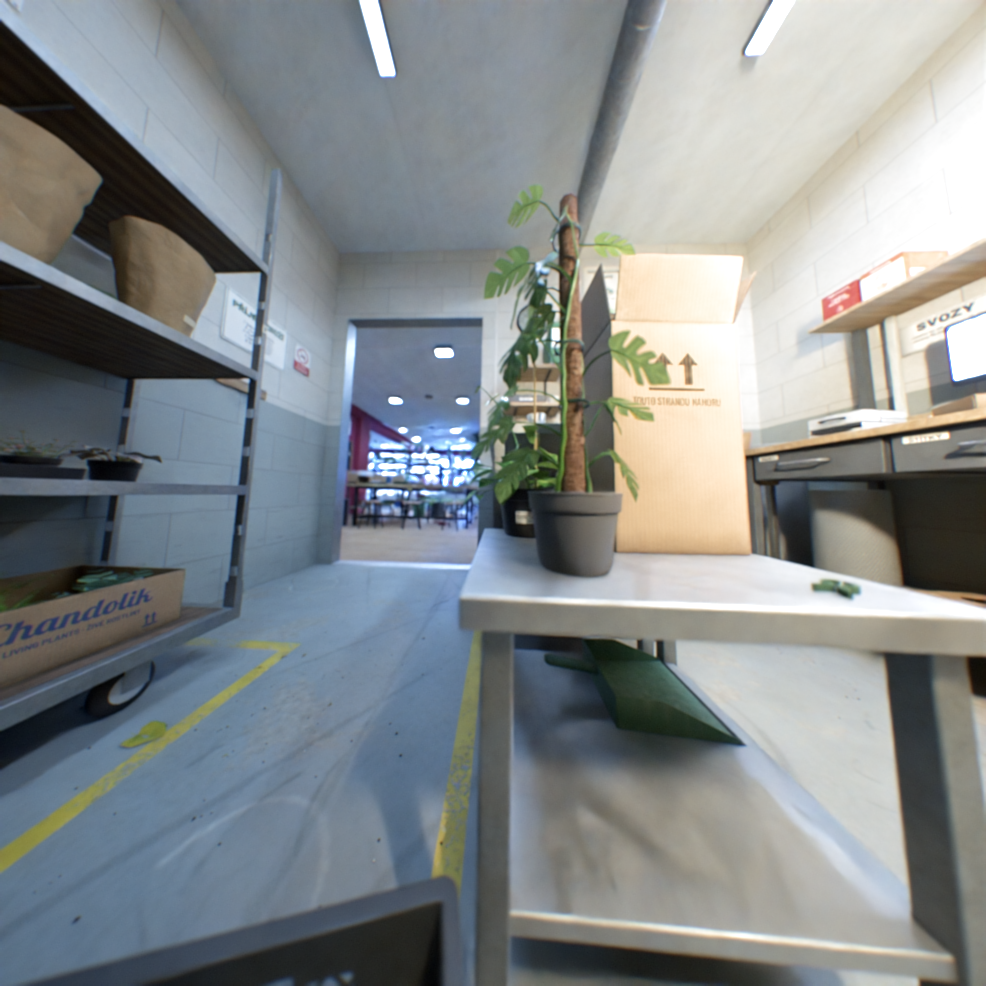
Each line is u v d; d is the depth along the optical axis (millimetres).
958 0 1125
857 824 487
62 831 453
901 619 234
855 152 1527
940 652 230
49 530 862
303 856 429
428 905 234
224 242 906
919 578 1269
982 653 229
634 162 1693
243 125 1479
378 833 459
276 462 1739
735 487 471
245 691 774
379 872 412
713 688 828
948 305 1201
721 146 1607
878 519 1117
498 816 256
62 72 544
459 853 436
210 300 1327
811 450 1136
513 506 602
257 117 1525
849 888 276
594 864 290
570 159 1685
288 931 218
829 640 235
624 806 345
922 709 255
